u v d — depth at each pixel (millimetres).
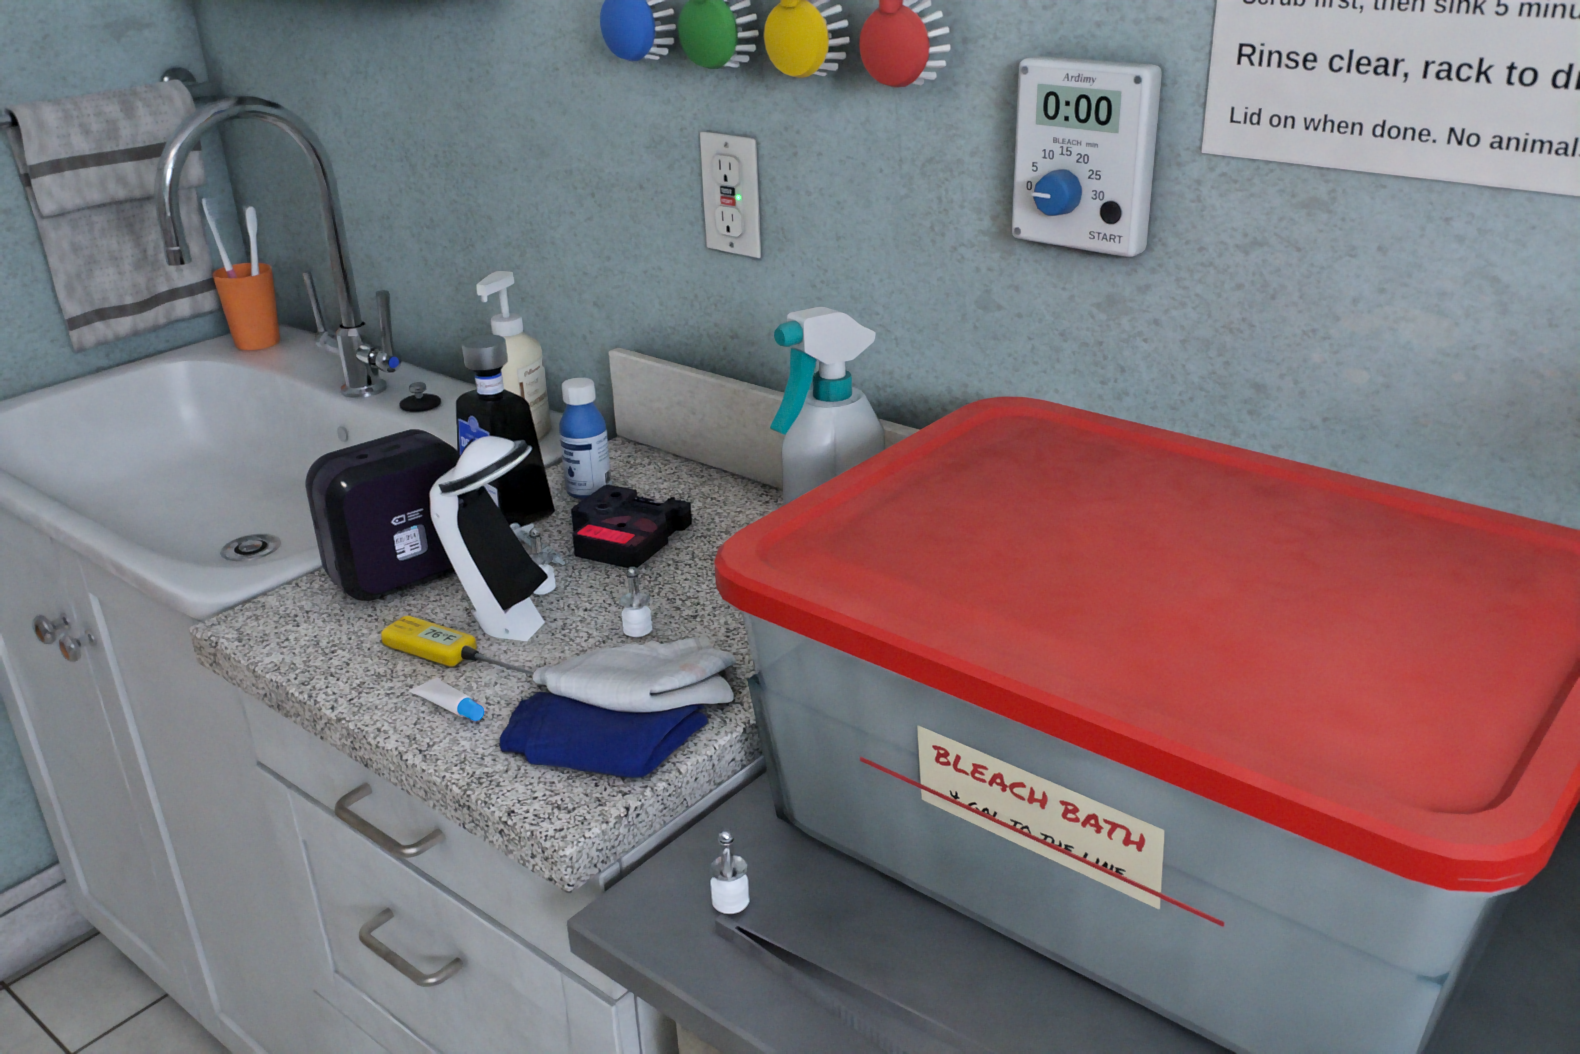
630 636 1142
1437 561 848
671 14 1256
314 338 1861
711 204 1342
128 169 1717
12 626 1665
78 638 1454
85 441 1737
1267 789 659
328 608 1200
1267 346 1035
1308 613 798
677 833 993
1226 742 686
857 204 1234
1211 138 1001
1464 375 951
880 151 1197
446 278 1680
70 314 1747
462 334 1702
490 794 959
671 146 1355
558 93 1431
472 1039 1188
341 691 1082
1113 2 1013
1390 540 874
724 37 1182
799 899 912
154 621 1329
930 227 1192
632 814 946
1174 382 1096
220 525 1673
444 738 1020
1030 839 808
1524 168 878
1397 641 768
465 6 1474
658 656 1076
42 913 1990
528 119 1476
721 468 1429
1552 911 879
